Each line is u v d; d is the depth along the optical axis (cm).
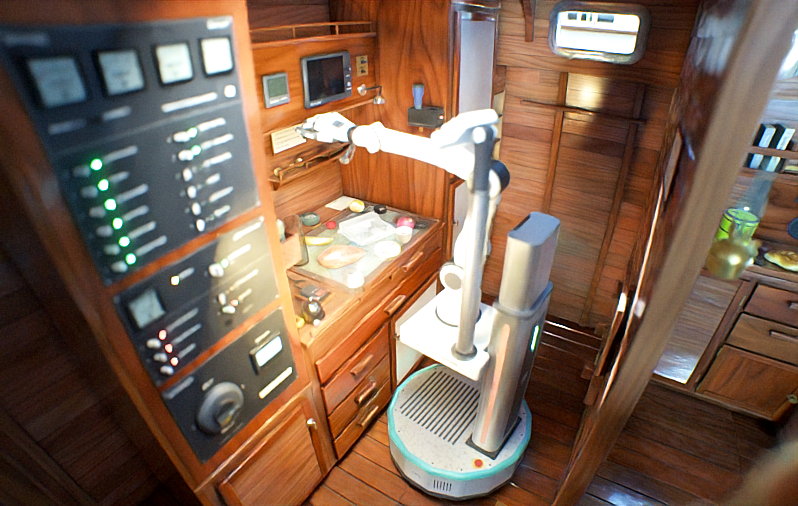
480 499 161.1
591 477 127.0
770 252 157.9
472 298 115.3
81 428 127.1
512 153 244.1
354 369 156.7
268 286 108.3
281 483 135.6
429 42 159.3
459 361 128.8
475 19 166.3
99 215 64.8
